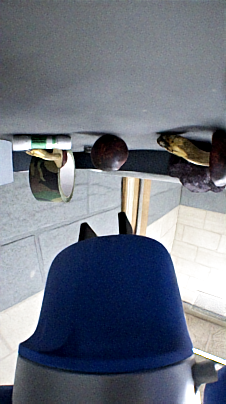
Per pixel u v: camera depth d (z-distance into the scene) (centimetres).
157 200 106.0
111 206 65.8
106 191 61.0
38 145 12.6
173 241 174.6
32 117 7.5
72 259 7.1
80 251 7.2
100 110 7.1
